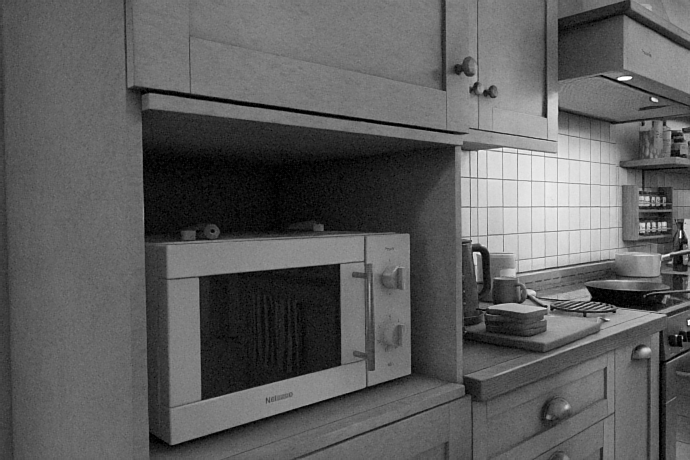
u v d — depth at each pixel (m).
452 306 1.025
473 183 2.012
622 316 1.589
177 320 0.725
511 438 1.124
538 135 1.706
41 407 0.903
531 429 1.174
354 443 0.827
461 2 0.985
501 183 2.131
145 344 0.637
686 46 2.022
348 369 0.925
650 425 1.589
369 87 0.839
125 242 0.630
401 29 0.896
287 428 0.816
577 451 1.296
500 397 1.082
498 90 1.575
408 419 0.906
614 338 1.374
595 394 1.372
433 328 1.058
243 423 0.793
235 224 1.351
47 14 0.821
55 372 0.841
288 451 0.750
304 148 1.018
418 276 1.082
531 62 1.689
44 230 0.863
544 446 1.195
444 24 0.960
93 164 0.698
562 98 2.131
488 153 2.071
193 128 0.768
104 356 0.688
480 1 1.500
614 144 2.791
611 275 2.545
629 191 2.831
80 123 0.729
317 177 1.295
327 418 0.854
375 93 0.848
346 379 0.922
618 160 2.848
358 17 0.833
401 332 0.965
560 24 1.792
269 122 0.724
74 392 0.777
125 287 0.634
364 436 0.841
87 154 0.713
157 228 1.223
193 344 0.741
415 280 1.087
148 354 0.763
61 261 0.804
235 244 0.781
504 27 1.591
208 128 0.769
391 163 1.125
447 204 1.027
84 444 0.752
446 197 1.028
